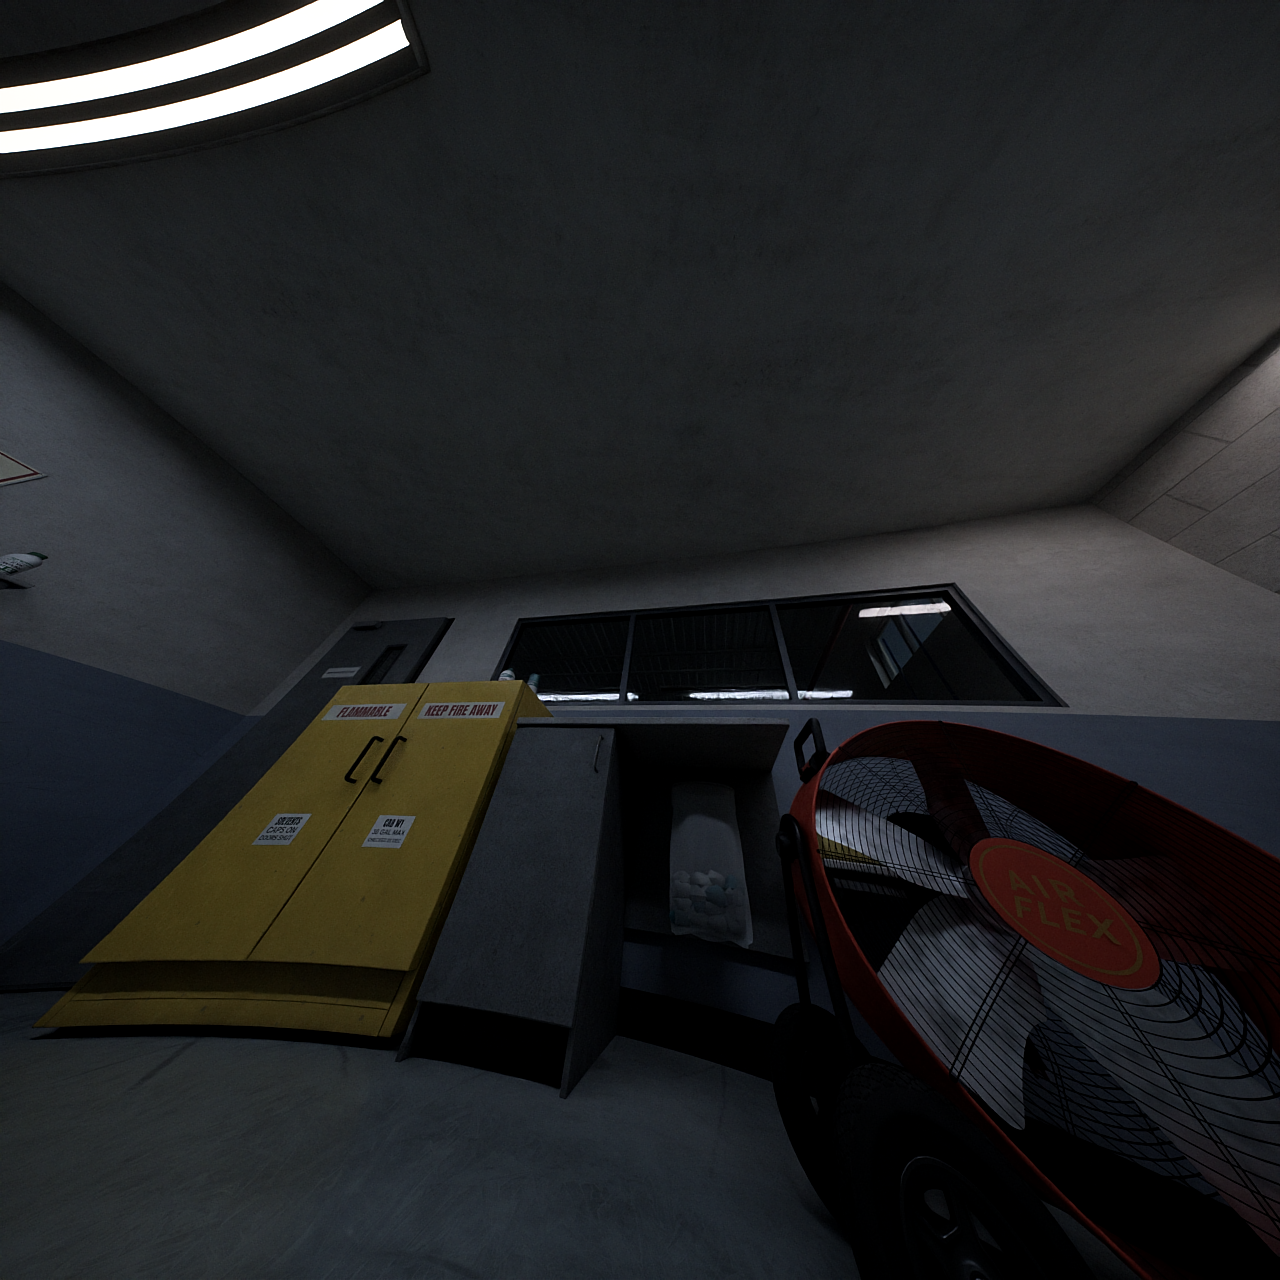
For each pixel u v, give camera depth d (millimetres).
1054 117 1366
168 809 2075
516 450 2230
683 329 1715
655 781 1589
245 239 1748
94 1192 611
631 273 1605
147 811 2173
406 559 3096
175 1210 563
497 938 948
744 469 2174
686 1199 598
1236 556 1763
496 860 1072
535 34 1312
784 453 2085
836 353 1742
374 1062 872
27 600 1962
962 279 1580
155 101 1548
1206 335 1730
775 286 1598
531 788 1200
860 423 1947
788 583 2308
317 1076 824
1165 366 1792
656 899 1305
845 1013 542
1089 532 2070
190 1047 994
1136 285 1616
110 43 1498
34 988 1638
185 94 1520
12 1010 1434
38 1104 840
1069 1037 1032
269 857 1265
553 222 1537
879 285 1588
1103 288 1615
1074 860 695
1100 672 1579
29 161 1737
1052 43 1296
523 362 1879
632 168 1432
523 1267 479
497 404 2043
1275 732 1383
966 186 1436
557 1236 515
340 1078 813
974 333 1690
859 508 2309
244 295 1887
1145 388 1844
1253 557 1728
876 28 1268
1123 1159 944
